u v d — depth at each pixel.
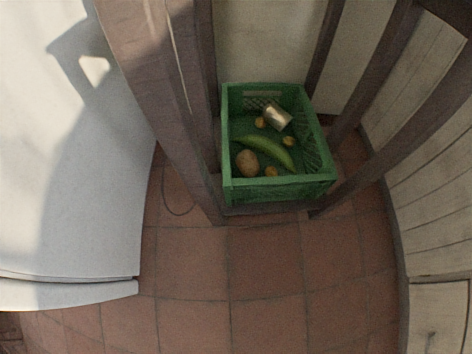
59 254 0.200
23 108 0.131
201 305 0.480
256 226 0.602
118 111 0.422
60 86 0.203
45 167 0.192
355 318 0.441
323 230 0.596
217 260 0.549
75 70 0.232
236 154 0.581
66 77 0.213
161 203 0.630
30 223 0.150
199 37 0.210
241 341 0.426
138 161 0.555
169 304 0.473
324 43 0.397
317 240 0.580
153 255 0.545
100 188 0.353
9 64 0.077
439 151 0.324
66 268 0.208
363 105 0.312
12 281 0.085
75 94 0.249
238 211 0.507
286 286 0.512
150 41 0.082
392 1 0.247
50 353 0.239
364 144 0.767
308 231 0.595
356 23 0.357
